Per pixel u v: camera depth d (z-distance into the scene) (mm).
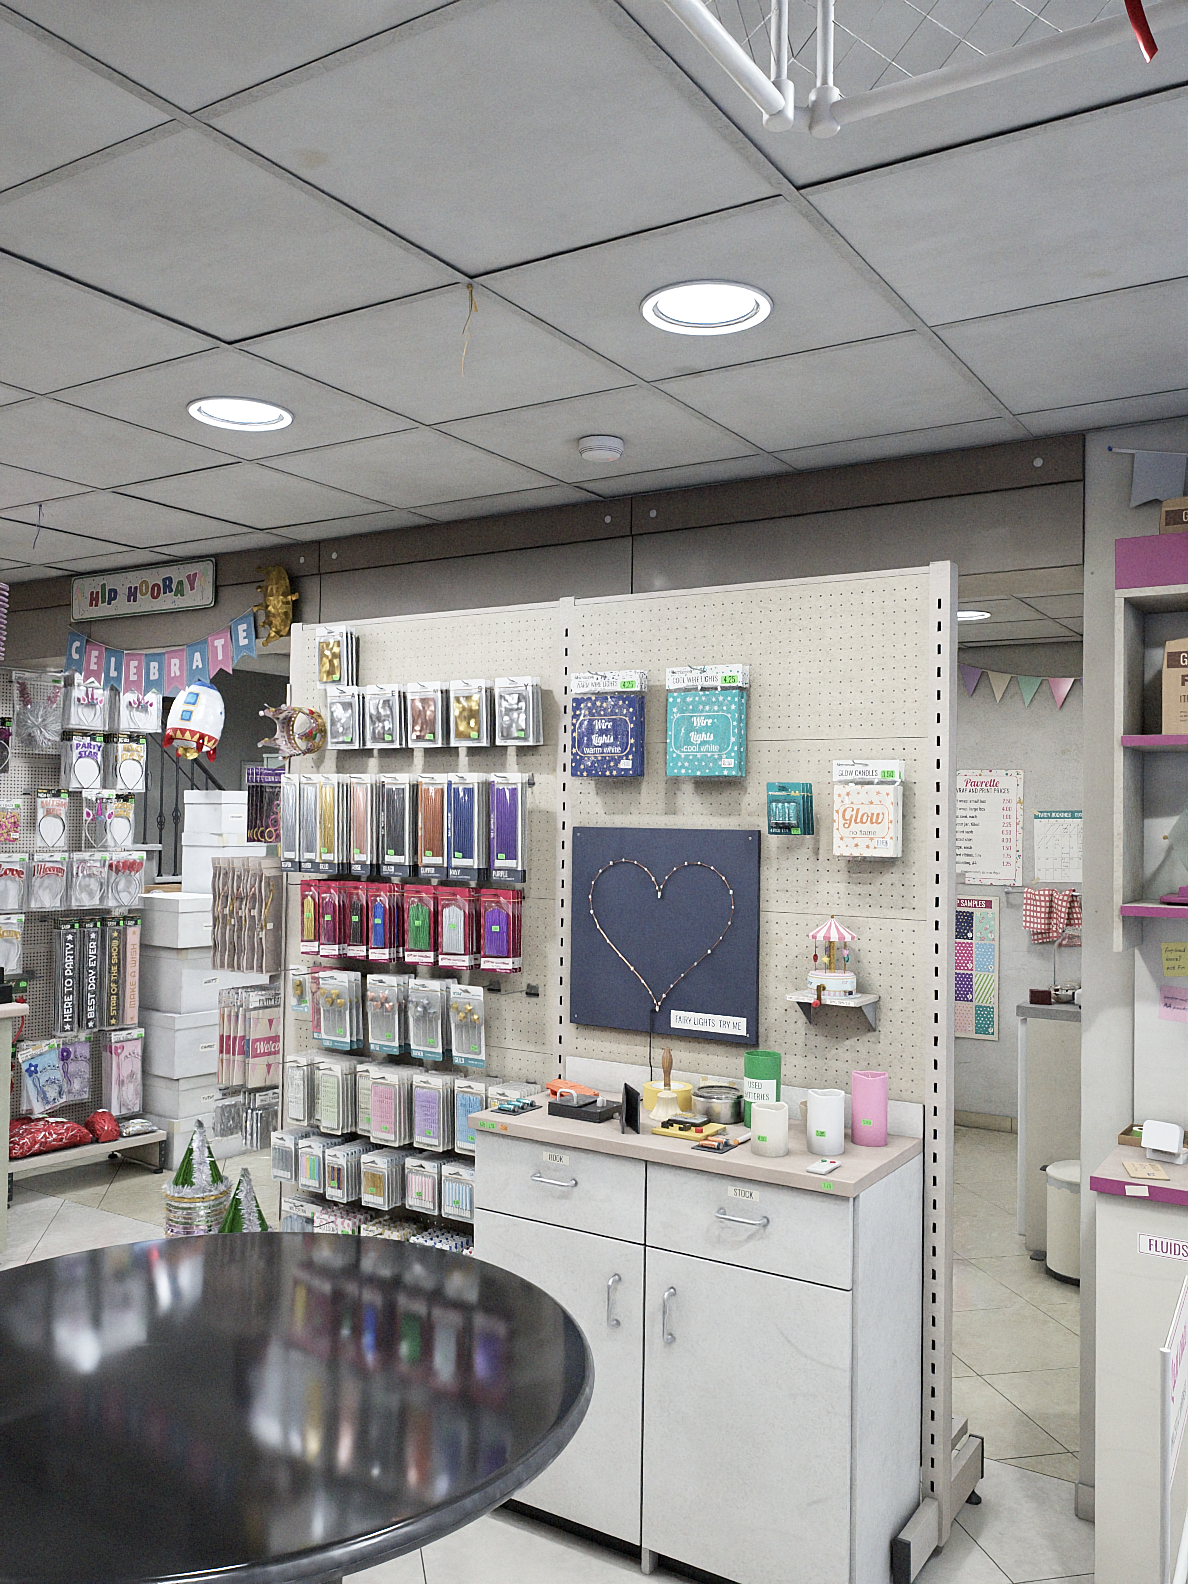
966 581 3190
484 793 3332
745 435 3053
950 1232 2775
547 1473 2794
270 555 4415
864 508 3265
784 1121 2605
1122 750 2663
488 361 2580
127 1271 2313
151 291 2266
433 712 3445
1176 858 2831
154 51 1542
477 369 2628
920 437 3049
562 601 3322
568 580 3751
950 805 2777
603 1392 2723
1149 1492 2441
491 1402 1819
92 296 2284
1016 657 6593
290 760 3839
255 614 4458
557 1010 3294
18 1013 4422
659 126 1695
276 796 3916
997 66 1028
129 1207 5093
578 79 1590
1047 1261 4505
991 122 1679
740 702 2976
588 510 3711
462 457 3277
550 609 3342
